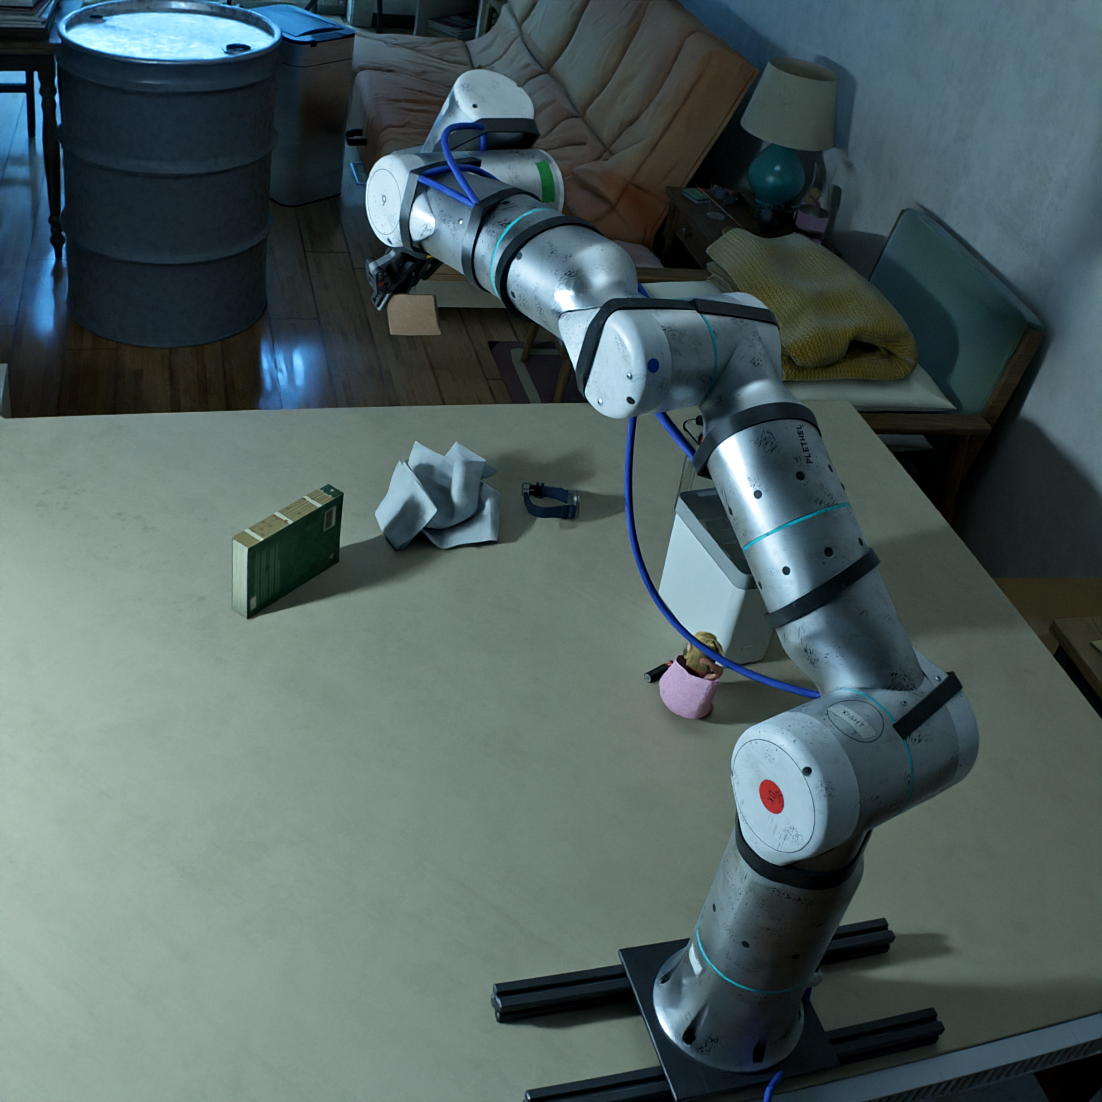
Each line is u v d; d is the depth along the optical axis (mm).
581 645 1776
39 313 3795
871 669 1090
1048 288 2894
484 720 1635
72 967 1258
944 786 1096
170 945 1301
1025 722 1790
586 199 4058
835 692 1096
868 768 1026
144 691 1578
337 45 4378
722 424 1134
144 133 3331
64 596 1688
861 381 2914
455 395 3767
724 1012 1216
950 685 1094
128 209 3466
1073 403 2832
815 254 3086
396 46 5116
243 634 1688
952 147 3225
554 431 2196
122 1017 1224
